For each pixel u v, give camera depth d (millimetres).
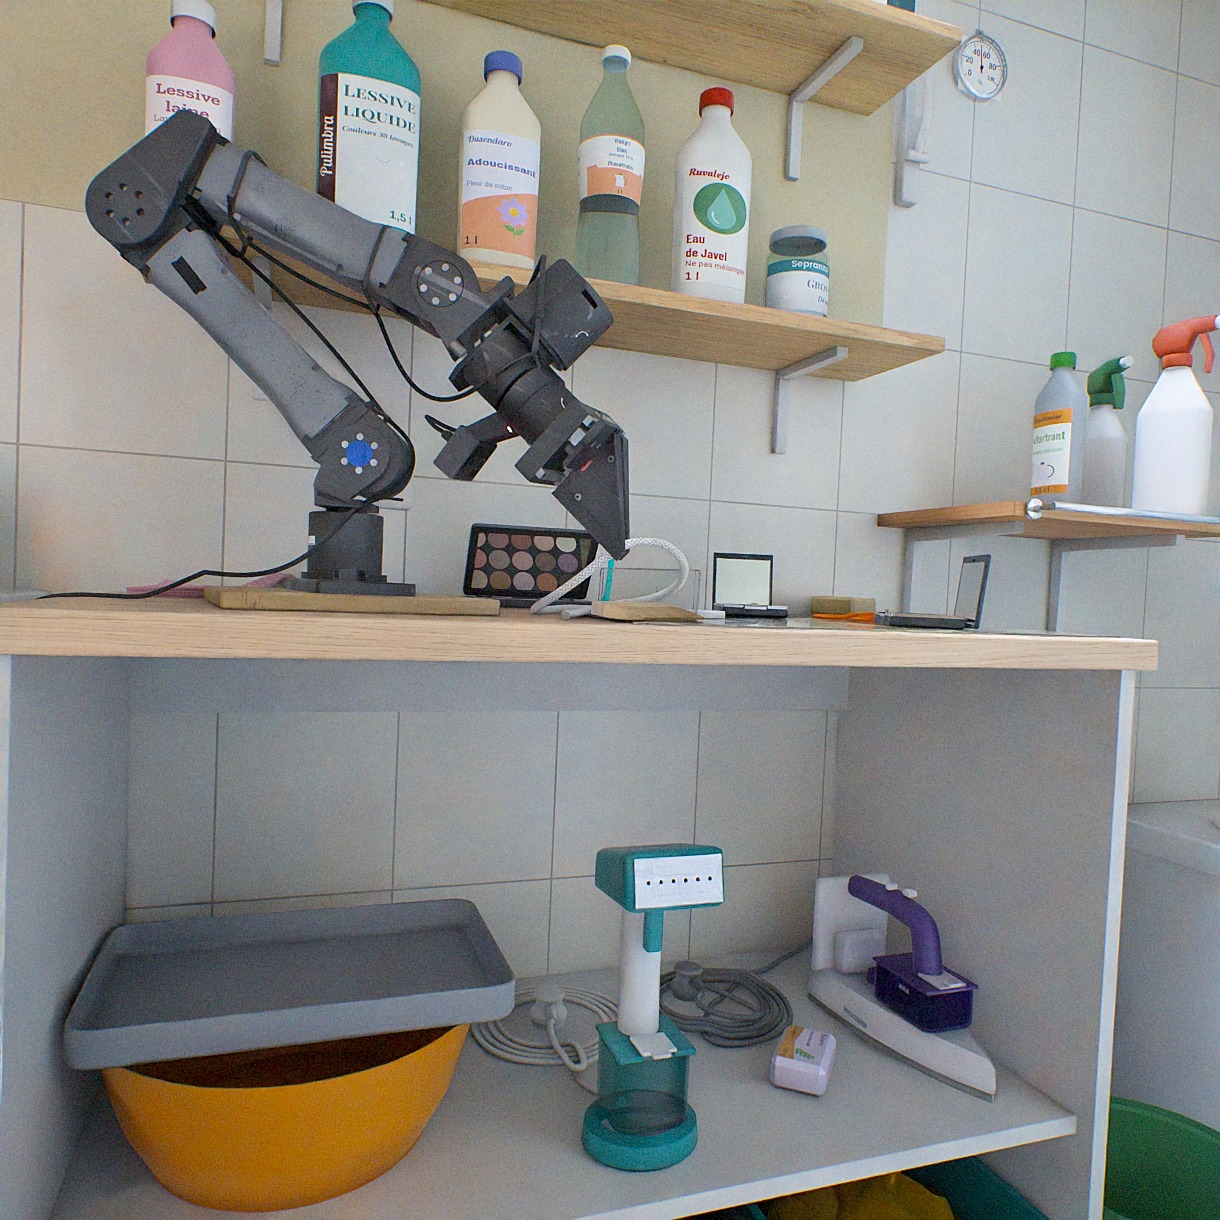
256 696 1005
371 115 914
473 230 964
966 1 1314
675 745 1208
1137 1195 1160
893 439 1304
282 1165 679
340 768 1063
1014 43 1346
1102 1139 872
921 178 1301
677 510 1194
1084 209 1405
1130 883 1367
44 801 635
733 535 1224
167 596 835
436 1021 747
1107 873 862
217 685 991
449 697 1078
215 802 1018
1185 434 1184
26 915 599
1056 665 801
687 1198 744
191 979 815
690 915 1226
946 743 1077
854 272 1270
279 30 991
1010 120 1350
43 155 935
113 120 955
